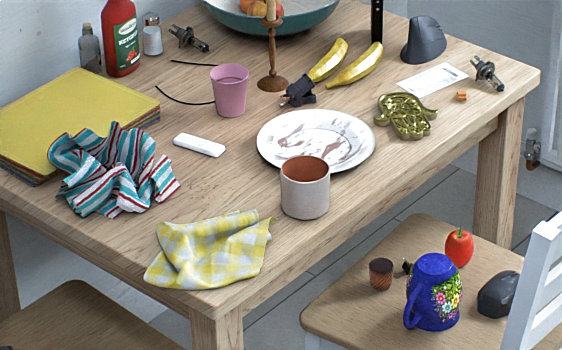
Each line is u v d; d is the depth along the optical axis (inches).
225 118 100.43
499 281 100.85
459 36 138.94
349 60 106.90
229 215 90.87
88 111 99.63
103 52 110.02
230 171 95.02
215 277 85.60
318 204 89.66
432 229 108.54
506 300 99.53
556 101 130.59
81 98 101.07
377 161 95.81
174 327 126.42
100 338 98.63
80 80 103.11
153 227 89.99
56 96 101.33
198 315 86.60
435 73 105.12
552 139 133.04
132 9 103.36
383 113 99.72
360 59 104.48
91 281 119.50
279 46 108.75
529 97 136.56
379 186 93.42
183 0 115.04
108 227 90.04
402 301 101.58
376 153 96.60
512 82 104.04
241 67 100.30
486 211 111.63
